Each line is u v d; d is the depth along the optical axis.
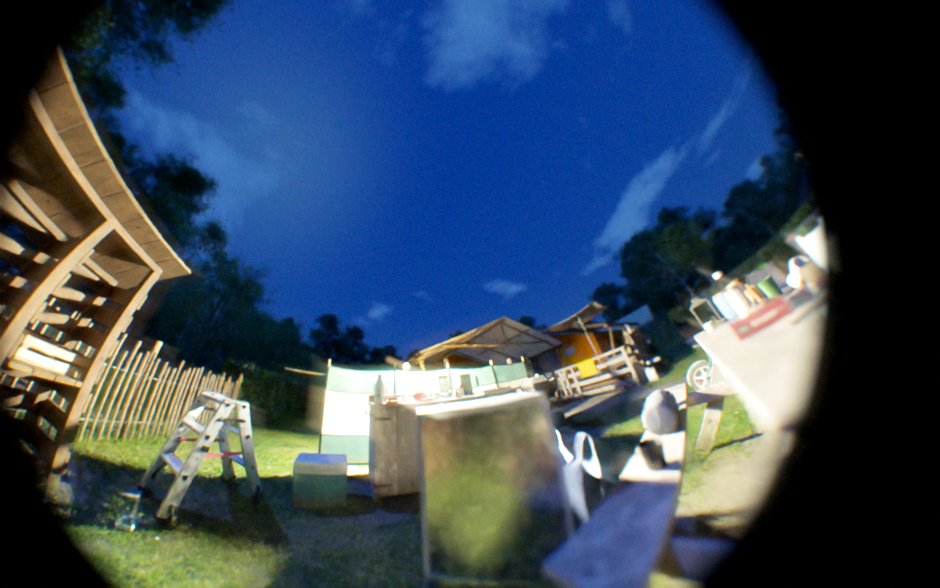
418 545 0.449
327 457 1.056
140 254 0.491
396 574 0.279
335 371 2.046
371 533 0.535
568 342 5.718
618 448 0.713
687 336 2.256
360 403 1.871
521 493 0.291
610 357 4.323
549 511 0.226
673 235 3.514
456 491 0.360
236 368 2.471
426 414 0.549
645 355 2.305
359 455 1.512
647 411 0.344
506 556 0.184
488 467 0.375
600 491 0.297
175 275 0.761
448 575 0.187
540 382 1.872
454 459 0.426
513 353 7.078
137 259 0.508
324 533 0.485
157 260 0.613
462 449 0.437
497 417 0.456
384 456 1.043
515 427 0.415
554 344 5.744
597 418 1.541
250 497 0.597
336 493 0.817
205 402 0.776
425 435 0.505
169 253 0.648
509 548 0.198
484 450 0.411
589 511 0.271
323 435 1.551
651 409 0.331
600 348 4.417
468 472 0.386
